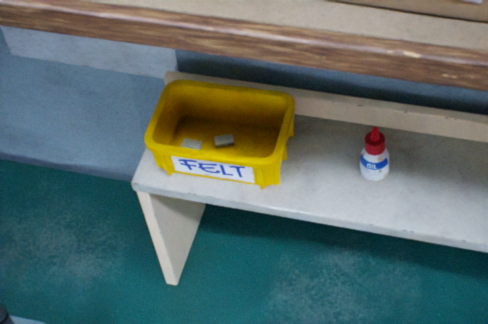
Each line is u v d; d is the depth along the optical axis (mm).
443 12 555
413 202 922
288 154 973
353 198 932
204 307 1120
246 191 950
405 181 938
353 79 986
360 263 1135
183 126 1008
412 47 548
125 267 1165
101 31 605
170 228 1080
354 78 984
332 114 987
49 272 1172
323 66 574
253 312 1109
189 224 1150
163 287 1142
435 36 553
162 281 1147
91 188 1244
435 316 1083
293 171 959
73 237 1200
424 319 1082
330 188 942
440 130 960
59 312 1136
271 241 1166
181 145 982
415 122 961
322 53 565
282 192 945
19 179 1266
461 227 899
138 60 1056
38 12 607
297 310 1105
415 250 1138
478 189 924
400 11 568
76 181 1254
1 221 1227
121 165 1244
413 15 565
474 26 555
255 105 975
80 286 1155
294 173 958
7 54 1117
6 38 1090
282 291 1122
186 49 596
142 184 969
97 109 1157
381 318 1088
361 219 916
